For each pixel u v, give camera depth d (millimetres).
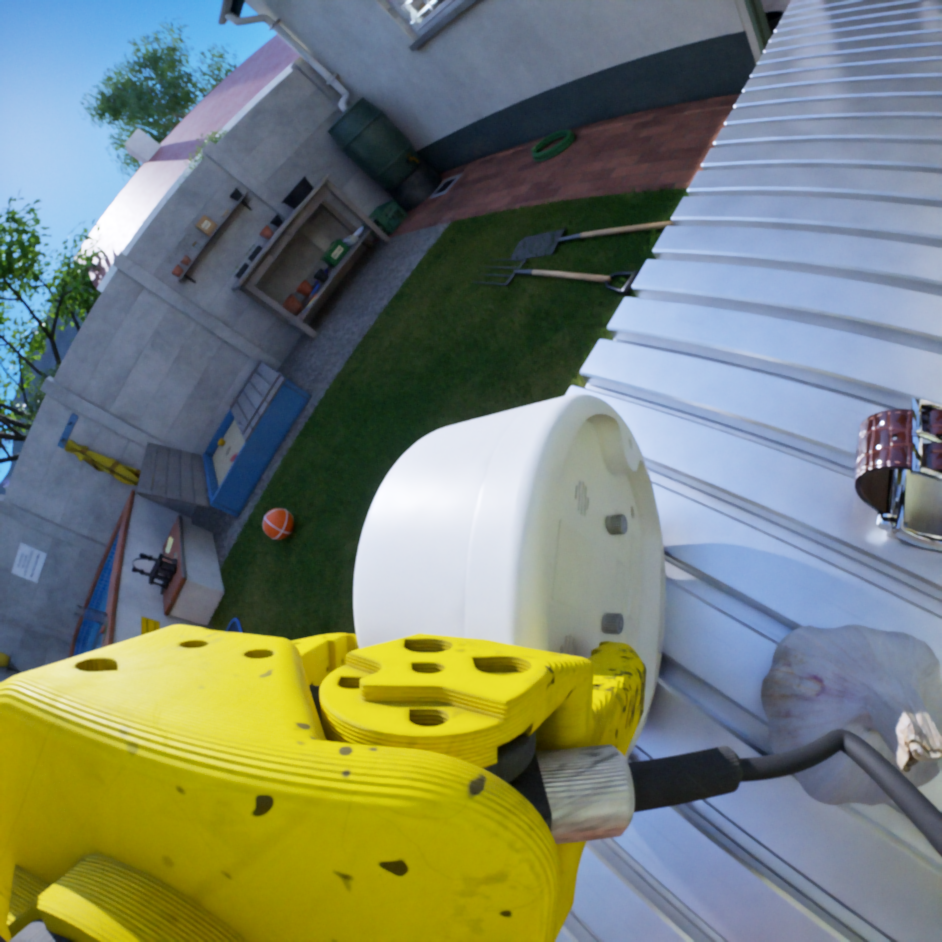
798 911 69
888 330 133
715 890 89
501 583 77
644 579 155
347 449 2229
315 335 3589
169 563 2431
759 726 119
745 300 189
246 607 2239
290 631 1846
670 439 186
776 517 143
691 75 1619
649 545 160
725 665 129
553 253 1860
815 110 197
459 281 2338
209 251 3223
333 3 2156
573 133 2451
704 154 1518
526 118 2625
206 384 3634
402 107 3131
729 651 131
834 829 78
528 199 2327
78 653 3114
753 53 1293
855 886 64
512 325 1815
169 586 2404
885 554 106
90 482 3183
